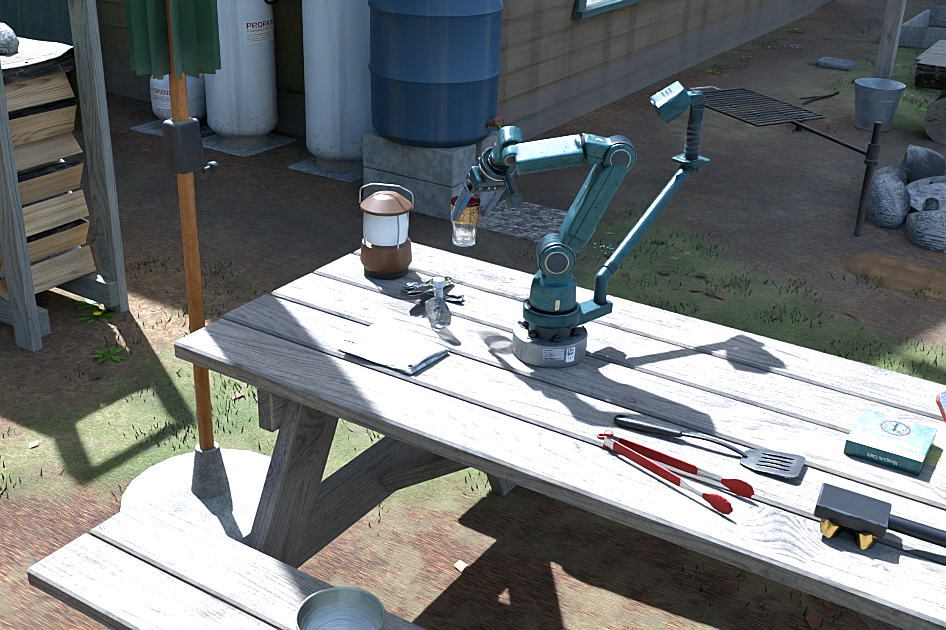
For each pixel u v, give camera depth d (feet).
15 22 22.578
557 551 9.337
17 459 10.346
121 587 6.601
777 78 25.630
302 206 16.825
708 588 8.959
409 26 15.382
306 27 17.413
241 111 18.928
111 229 12.802
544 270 6.958
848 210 17.427
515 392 6.809
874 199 16.908
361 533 9.479
